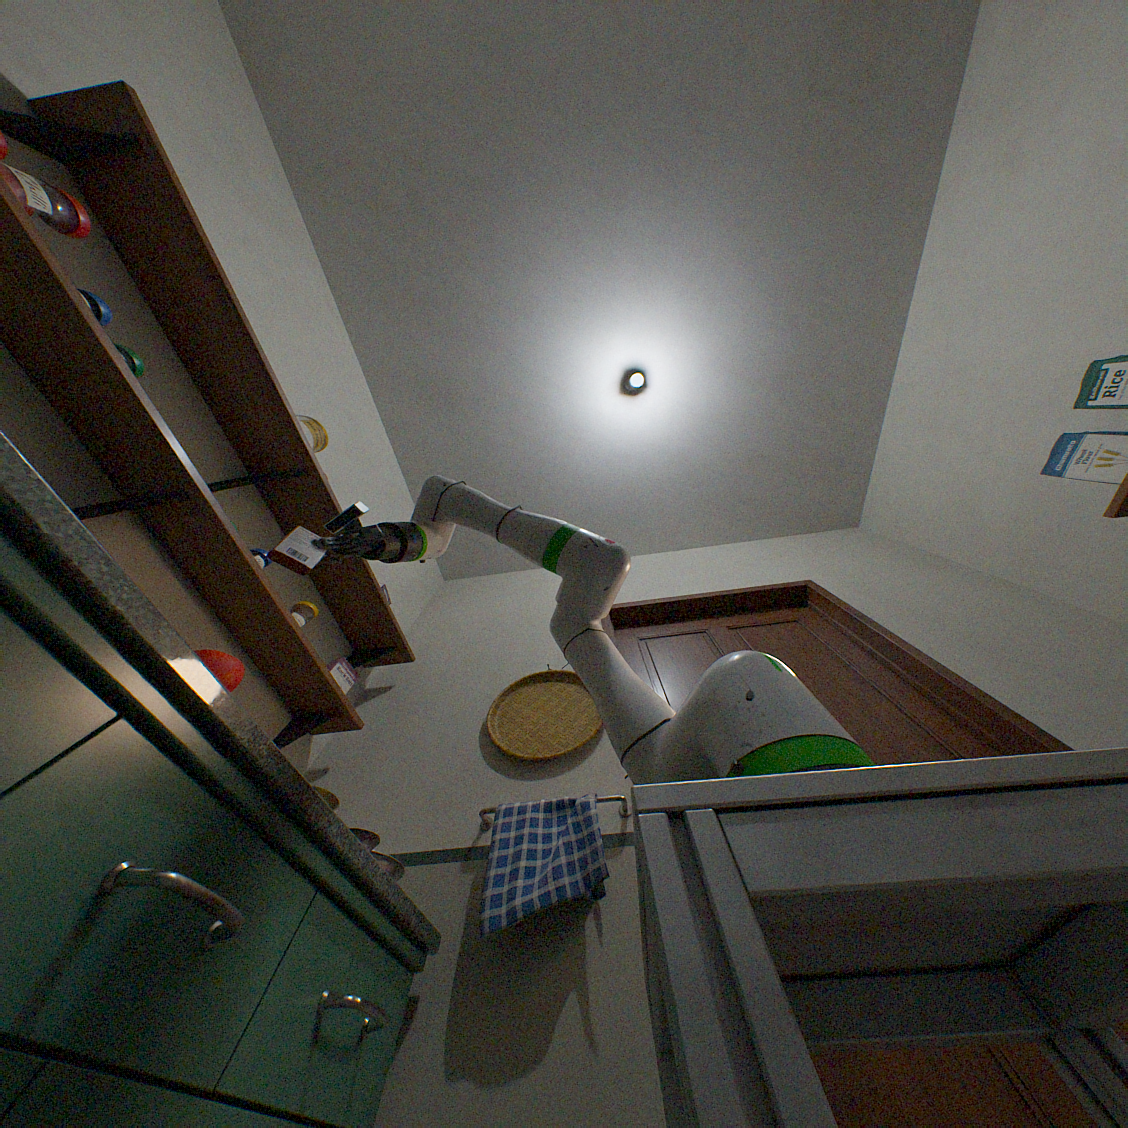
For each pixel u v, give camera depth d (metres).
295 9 1.287
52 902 0.250
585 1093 0.515
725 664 0.434
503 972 0.641
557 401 1.910
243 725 0.372
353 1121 0.453
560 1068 0.538
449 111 1.410
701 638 1.617
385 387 1.863
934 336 1.655
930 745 1.019
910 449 1.861
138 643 0.301
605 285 1.680
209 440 0.983
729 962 0.134
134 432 0.711
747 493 2.171
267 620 0.932
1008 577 1.522
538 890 0.670
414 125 1.426
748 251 1.631
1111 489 1.189
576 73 1.371
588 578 0.705
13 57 0.716
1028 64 1.217
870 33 1.338
